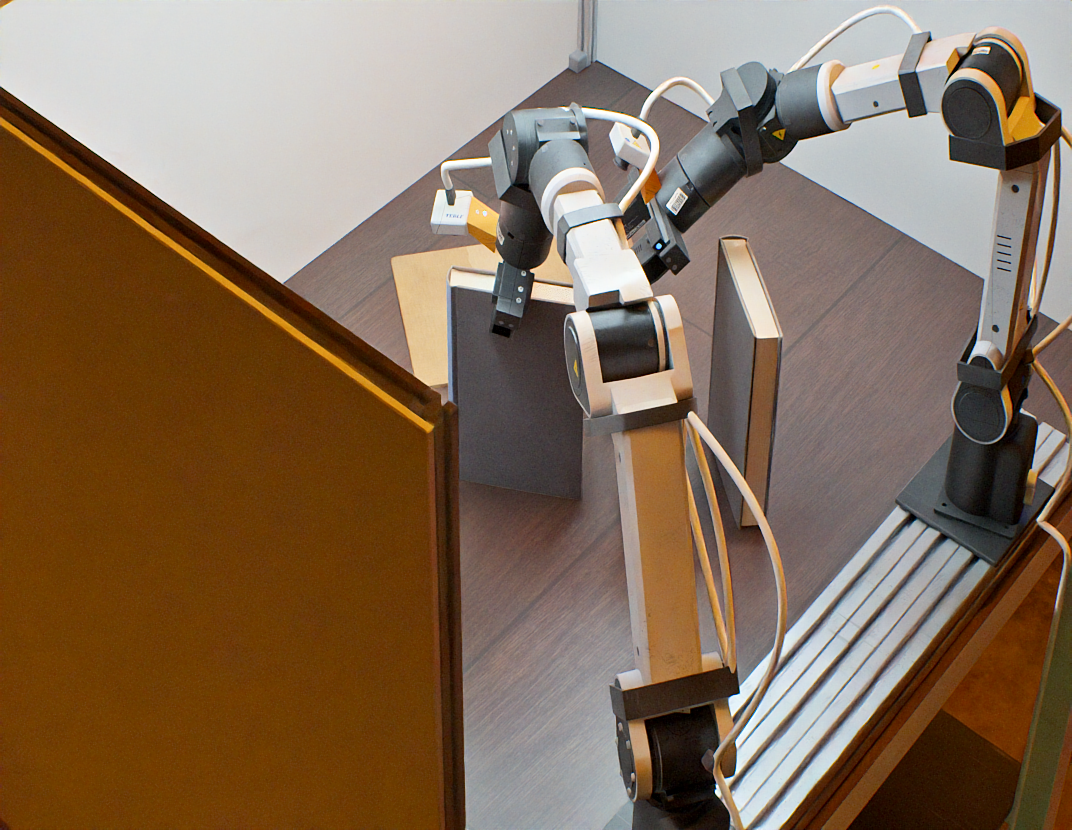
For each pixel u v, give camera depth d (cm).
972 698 312.3
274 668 134.4
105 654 153.1
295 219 238.9
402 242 246.9
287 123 231.3
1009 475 205.0
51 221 130.4
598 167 257.7
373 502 117.2
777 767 187.9
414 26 243.4
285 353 117.1
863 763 193.5
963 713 310.2
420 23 244.1
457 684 123.2
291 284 241.3
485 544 212.8
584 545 212.9
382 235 247.8
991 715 309.9
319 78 232.9
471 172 256.7
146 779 157.8
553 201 180.9
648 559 167.1
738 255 209.9
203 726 146.1
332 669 128.9
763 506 213.3
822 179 255.3
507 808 189.6
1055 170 191.8
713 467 221.0
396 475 114.4
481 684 199.9
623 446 165.7
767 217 251.2
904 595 202.6
